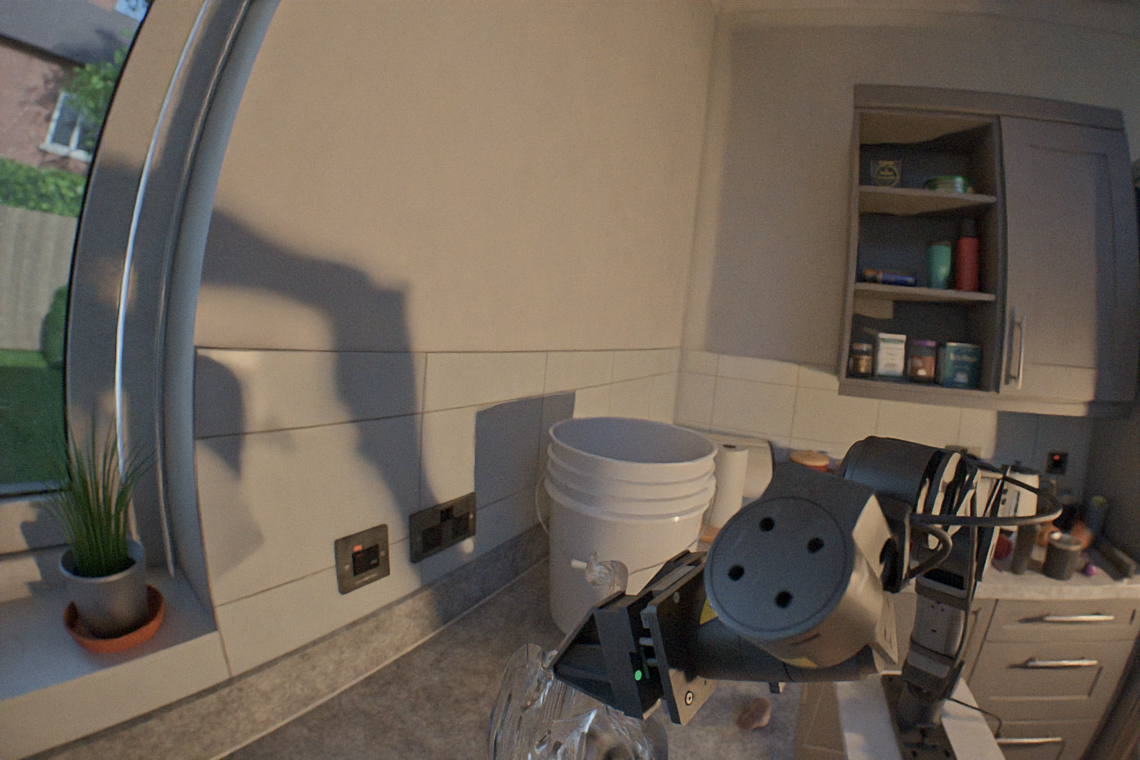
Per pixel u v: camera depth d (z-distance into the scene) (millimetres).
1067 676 696
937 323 1432
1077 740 628
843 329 1336
